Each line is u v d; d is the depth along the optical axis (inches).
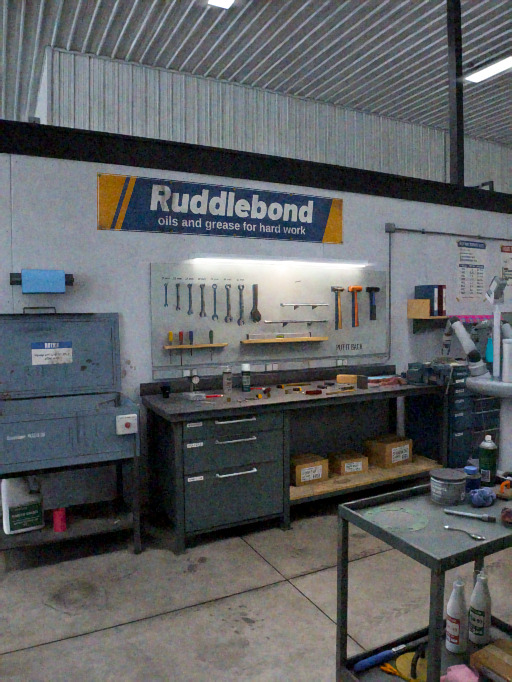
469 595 101.92
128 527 121.39
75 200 135.05
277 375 163.60
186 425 122.03
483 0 252.98
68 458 113.72
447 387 150.20
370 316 180.98
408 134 427.51
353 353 178.18
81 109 307.33
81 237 136.20
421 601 100.41
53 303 133.65
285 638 89.57
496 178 479.83
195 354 151.50
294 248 166.68
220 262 154.99
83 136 134.37
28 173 129.37
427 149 438.23
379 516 67.60
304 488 143.30
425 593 103.32
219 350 154.97
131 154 140.46
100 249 138.63
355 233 177.73
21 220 129.15
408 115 415.58
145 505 146.45
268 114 366.18
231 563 117.71
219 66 329.16
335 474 155.26
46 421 111.29
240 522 129.90
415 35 287.53
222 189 154.07
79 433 114.64
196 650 86.32
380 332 183.37
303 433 171.20
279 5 260.45
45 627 92.20
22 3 251.28
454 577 109.30
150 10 262.26
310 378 169.41
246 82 353.74
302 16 271.14
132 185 141.59
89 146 135.21
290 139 375.34
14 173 127.84
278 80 350.98
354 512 66.21
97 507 133.37
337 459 155.65
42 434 110.97
